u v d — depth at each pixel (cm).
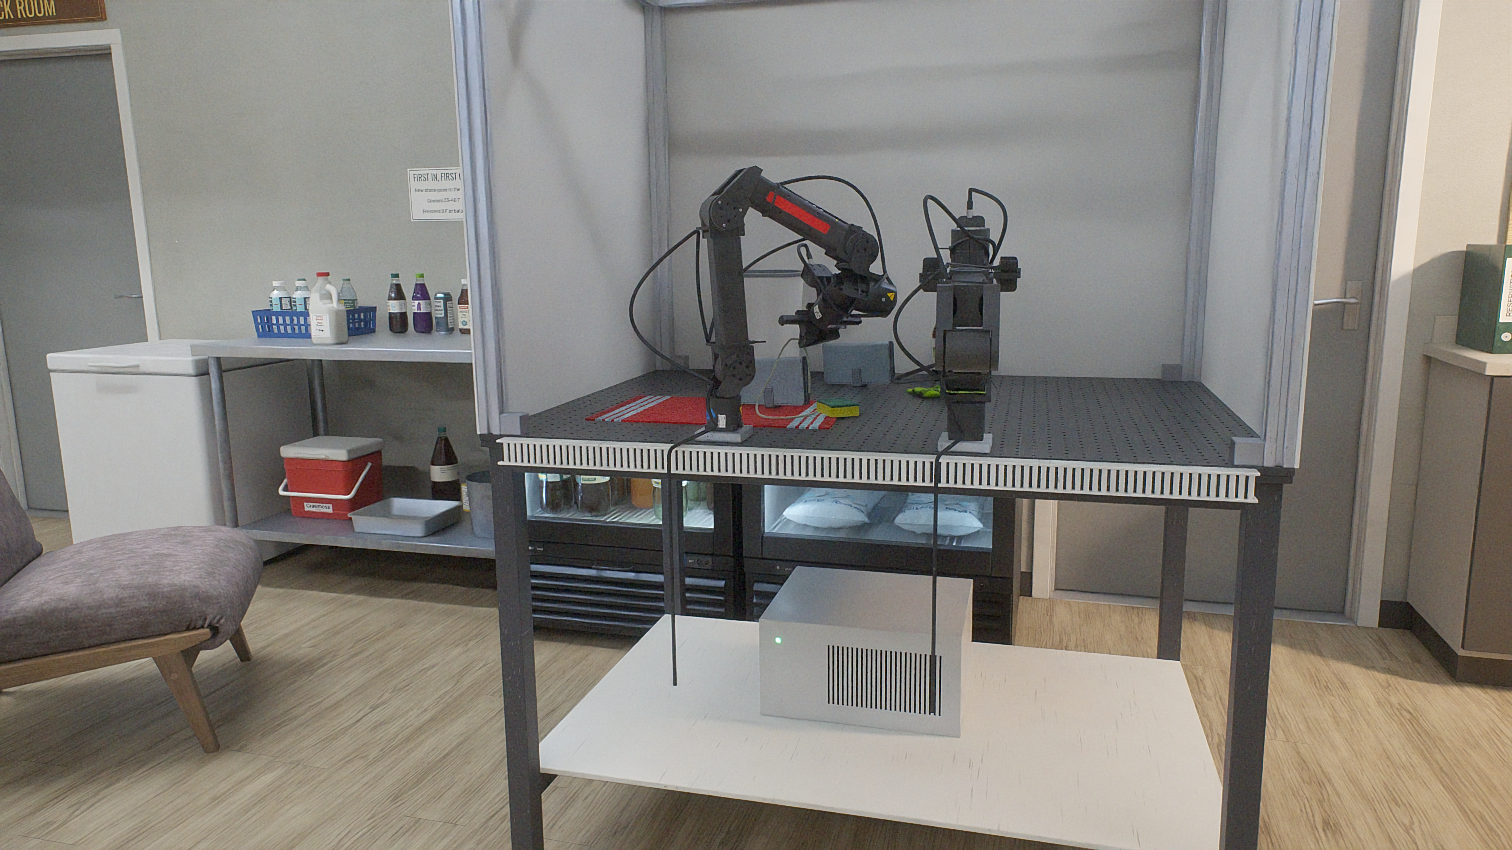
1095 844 173.2
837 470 165.2
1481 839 214.5
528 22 197.4
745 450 168.7
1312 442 329.8
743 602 309.6
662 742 209.0
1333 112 312.7
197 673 303.8
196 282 434.0
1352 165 313.6
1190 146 230.7
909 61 243.4
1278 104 168.6
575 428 188.6
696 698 228.5
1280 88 167.7
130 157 430.8
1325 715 268.0
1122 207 236.5
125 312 457.1
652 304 265.8
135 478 379.4
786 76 251.5
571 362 220.2
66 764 253.0
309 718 273.8
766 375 204.5
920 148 246.1
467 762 249.2
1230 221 205.9
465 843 216.2
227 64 411.2
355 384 420.4
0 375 479.9
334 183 406.8
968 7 237.9
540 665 304.6
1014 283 179.0
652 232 263.4
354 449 375.9
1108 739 208.1
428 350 331.1
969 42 239.1
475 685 291.8
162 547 268.6
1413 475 316.5
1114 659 246.5
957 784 191.7
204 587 254.2
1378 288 314.6
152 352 380.9
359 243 408.4
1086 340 243.6
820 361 261.6
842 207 253.4
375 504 375.3
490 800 232.3
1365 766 242.9
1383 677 290.2
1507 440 266.9
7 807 234.6
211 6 408.6
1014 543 274.9
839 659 213.1
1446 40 295.3
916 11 241.0
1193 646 312.3
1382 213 312.2
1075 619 334.7
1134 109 232.4
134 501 381.4
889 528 313.5
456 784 239.4
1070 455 160.1
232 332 433.2
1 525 267.0
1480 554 273.2
